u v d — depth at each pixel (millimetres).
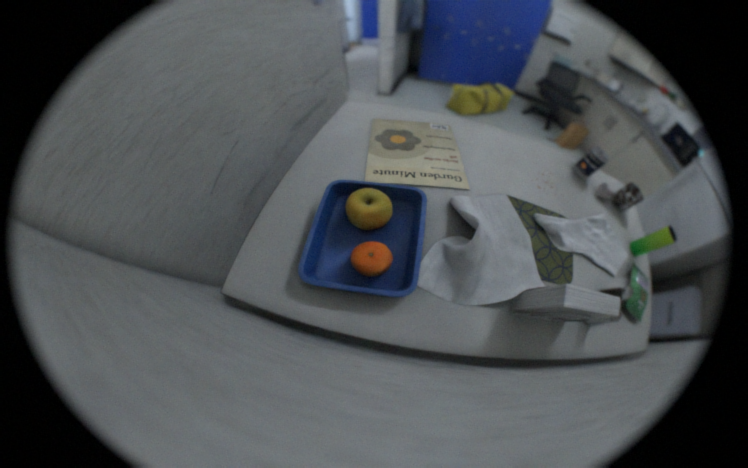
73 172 107
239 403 70
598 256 344
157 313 138
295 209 400
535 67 1453
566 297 200
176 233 368
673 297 451
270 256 362
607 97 899
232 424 50
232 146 441
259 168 586
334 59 632
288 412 78
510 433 67
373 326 314
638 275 287
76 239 139
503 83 1682
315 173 436
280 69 426
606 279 322
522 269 341
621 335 259
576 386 138
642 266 325
